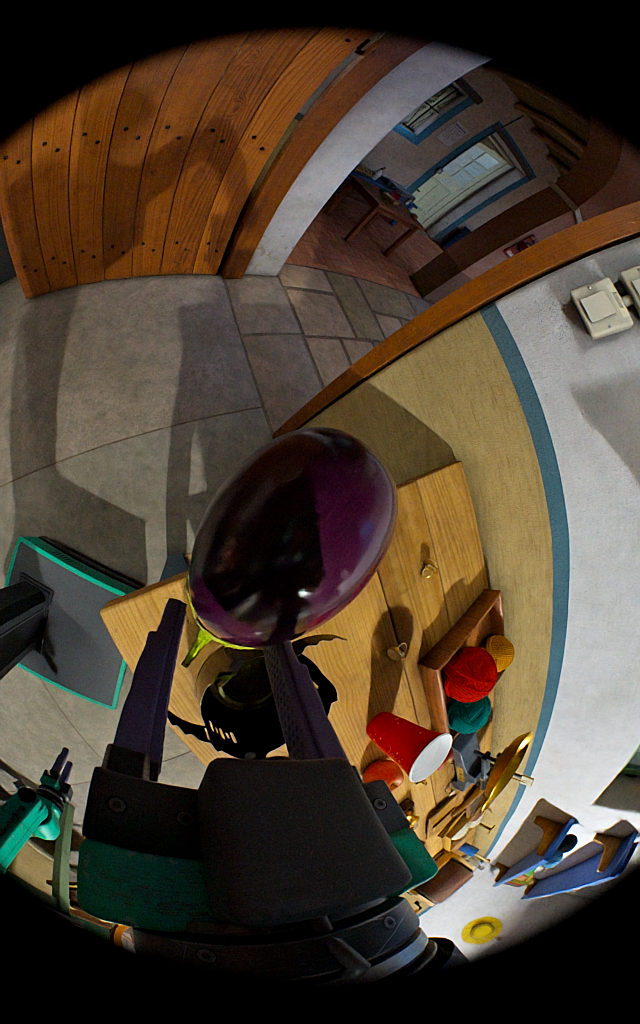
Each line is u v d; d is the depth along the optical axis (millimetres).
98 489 772
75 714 575
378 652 329
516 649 467
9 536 562
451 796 420
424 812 376
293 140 335
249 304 1126
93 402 767
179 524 915
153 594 212
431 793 387
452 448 498
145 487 863
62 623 490
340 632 303
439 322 407
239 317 1095
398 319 1729
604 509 273
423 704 371
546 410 318
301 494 93
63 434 704
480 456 452
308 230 1413
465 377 418
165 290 909
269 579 92
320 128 286
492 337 344
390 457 645
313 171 529
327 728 83
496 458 425
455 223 2316
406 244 2186
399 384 547
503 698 512
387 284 1753
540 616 408
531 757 420
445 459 520
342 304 1448
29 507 620
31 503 625
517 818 422
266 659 135
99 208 355
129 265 729
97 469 773
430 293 1924
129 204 415
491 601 430
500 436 405
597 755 231
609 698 250
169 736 753
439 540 410
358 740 300
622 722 202
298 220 822
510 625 475
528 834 340
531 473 375
